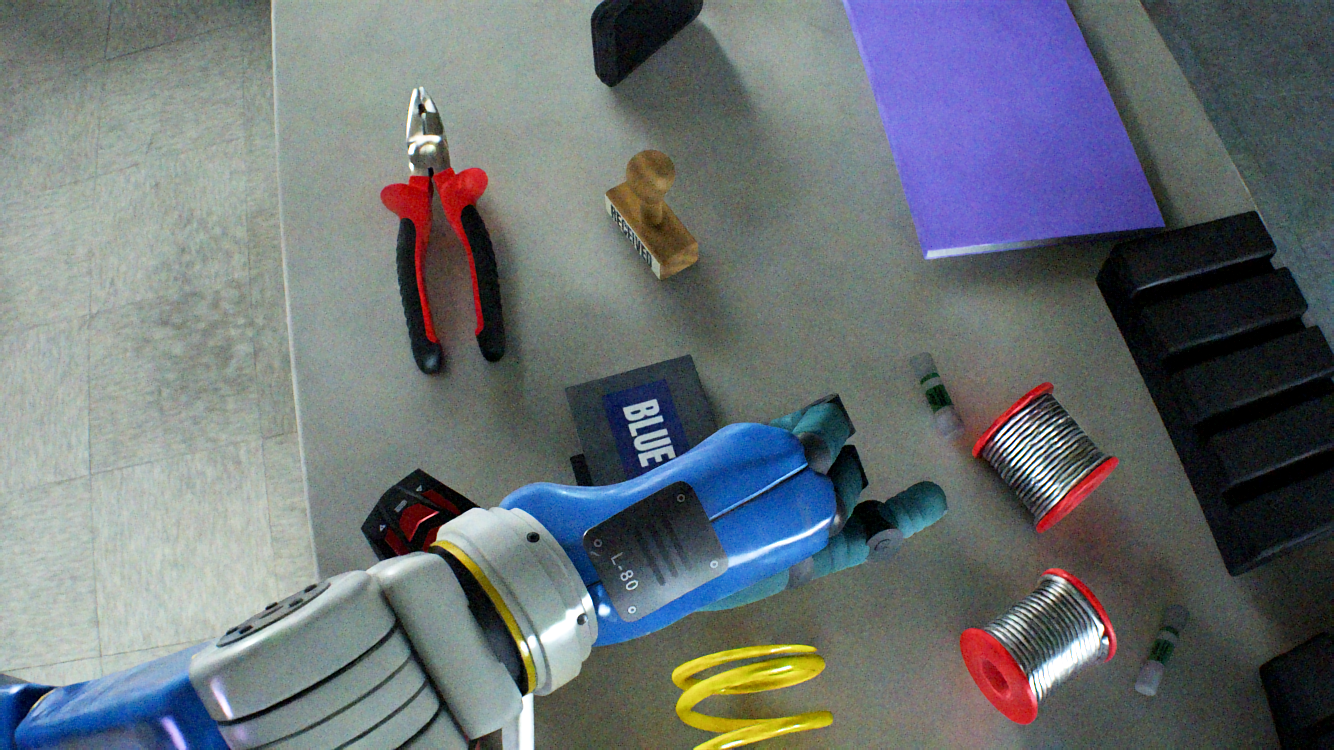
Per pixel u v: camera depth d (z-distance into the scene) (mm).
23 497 1737
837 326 711
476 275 700
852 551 432
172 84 2121
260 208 1984
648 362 699
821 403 452
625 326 710
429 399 688
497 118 781
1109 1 841
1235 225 698
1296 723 570
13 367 1845
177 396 1822
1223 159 774
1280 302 673
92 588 1673
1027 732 600
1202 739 595
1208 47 2180
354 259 732
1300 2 2261
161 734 366
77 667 1615
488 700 364
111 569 1688
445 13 826
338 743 326
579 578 378
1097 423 682
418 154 736
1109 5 839
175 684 360
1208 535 649
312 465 669
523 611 364
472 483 665
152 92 2114
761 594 419
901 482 666
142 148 2051
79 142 2063
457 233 720
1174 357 671
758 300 718
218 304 1898
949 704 608
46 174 2031
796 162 765
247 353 1857
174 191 2005
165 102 2101
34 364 1847
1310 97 2132
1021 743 598
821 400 456
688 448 657
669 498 391
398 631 359
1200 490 651
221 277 1922
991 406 687
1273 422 636
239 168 2025
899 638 625
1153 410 686
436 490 632
